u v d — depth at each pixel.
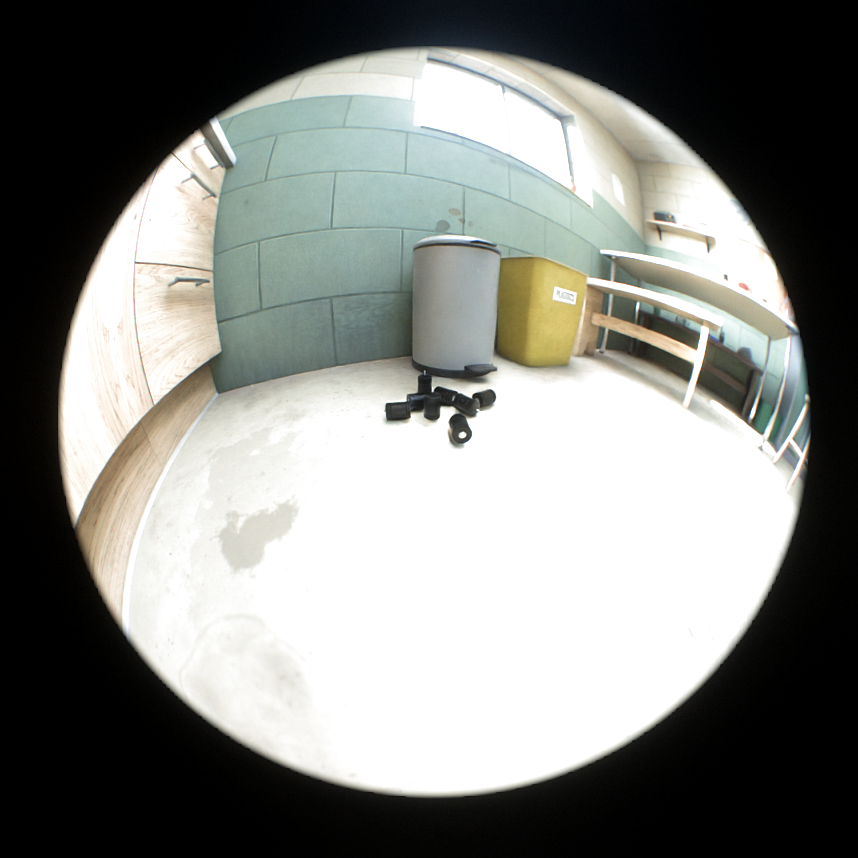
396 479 0.344
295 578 0.192
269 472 0.333
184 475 0.282
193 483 0.273
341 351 0.792
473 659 0.135
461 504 0.306
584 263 1.057
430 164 0.525
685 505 0.246
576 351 1.141
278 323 0.638
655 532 0.222
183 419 0.380
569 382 0.744
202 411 0.491
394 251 0.689
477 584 0.207
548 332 0.797
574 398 0.625
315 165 0.381
